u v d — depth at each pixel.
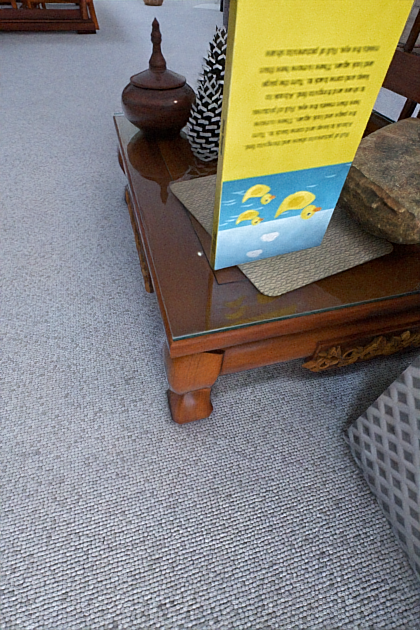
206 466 0.402
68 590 0.321
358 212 0.364
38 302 0.577
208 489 0.385
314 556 0.346
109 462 0.402
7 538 0.348
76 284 0.611
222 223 0.312
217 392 0.470
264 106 0.245
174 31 2.520
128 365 0.496
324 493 0.386
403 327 0.402
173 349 0.300
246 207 0.308
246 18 0.202
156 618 0.310
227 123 0.245
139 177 0.509
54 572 0.330
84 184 0.867
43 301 0.579
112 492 0.380
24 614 0.309
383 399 0.344
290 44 0.221
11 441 0.415
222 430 0.433
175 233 0.412
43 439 0.418
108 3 3.621
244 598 0.321
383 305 0.342
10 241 0.692
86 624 0.306
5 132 1.087
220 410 0.452
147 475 0.394
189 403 0.419
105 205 0.800
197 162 0.553
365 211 0.354
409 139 0.372
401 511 0.343
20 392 0.461
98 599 0.318
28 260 0.653
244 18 0.201
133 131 0.635
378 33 0.237
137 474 0.394
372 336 0.393
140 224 0.427
